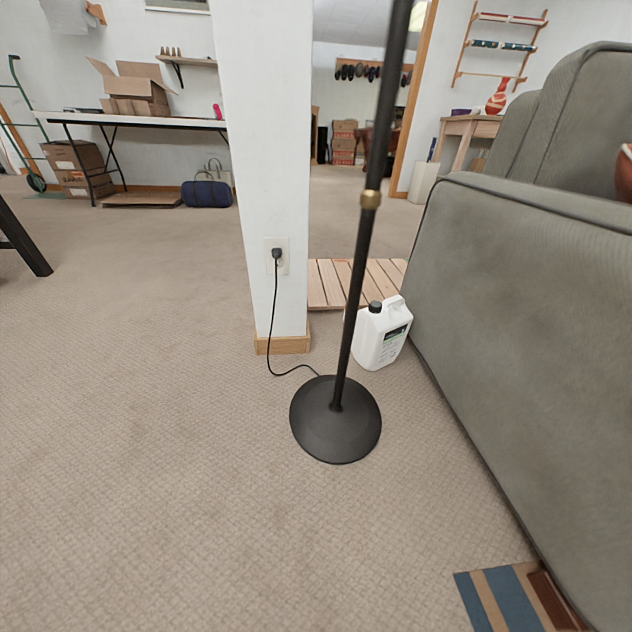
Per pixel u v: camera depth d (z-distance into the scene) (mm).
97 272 1357
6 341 912
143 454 619
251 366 863
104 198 2682
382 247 1838
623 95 501
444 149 3054
